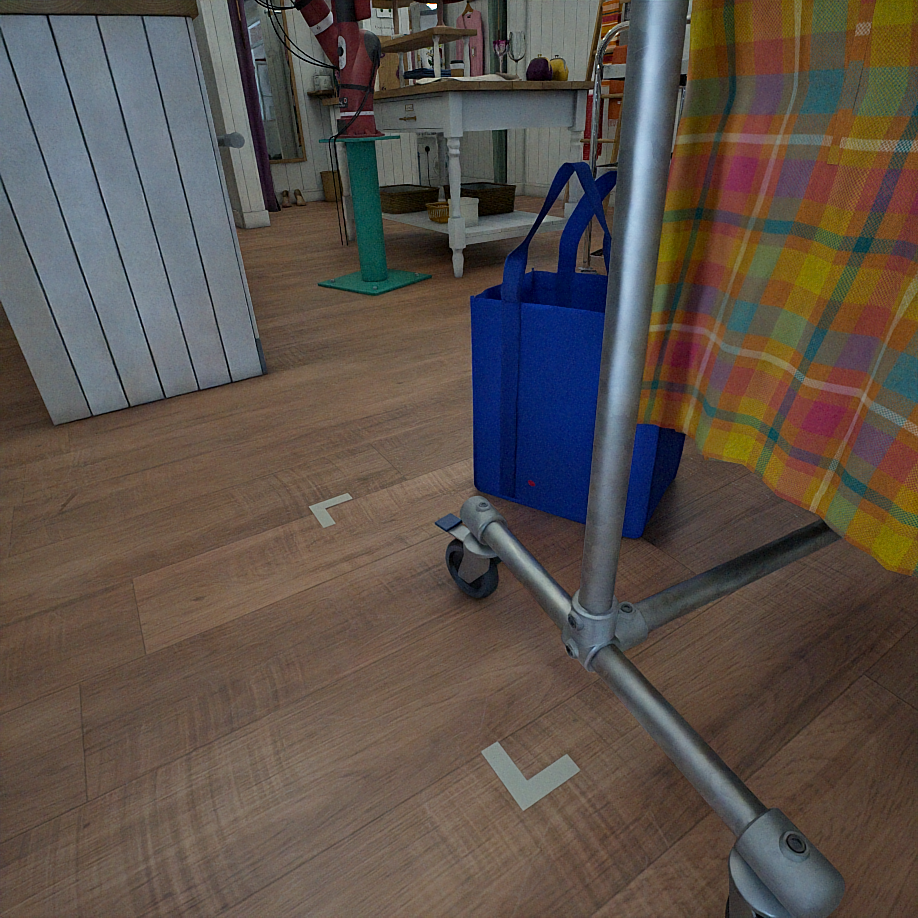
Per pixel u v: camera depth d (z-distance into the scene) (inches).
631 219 15.07
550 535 39.76
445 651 31.42
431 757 26.16
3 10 43.09
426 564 37.64
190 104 52.49
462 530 33.79
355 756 26.32
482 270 108.90
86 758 26.51
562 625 24.71
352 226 139.95
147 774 25.79
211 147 54.85
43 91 46.60
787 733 26.40
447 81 86.97
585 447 37.84
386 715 28.12
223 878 22.02
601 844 22.67
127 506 44.65
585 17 164.74
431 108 94.64
